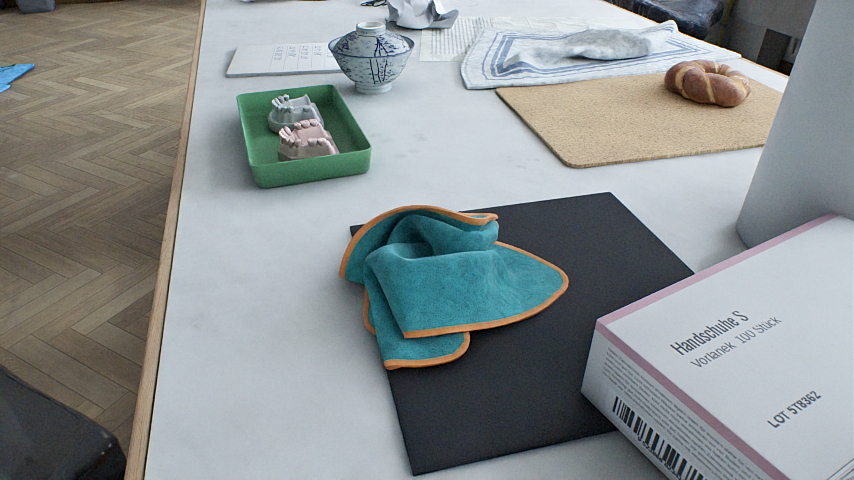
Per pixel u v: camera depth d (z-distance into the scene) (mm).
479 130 706
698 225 529
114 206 2210
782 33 3154
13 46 3966
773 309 334
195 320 423
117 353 1571
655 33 973
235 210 550
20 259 1926
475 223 432
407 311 388
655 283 453
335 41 813
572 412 350
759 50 3430
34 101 3115
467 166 626
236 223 531
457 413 349
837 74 397
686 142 667
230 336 409
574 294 442
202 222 532
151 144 2669
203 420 349
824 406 276
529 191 581
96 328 1652
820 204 433
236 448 333
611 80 844
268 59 919
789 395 282
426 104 776
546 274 458
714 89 746
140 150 2616
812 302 339
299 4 1265
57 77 3438
